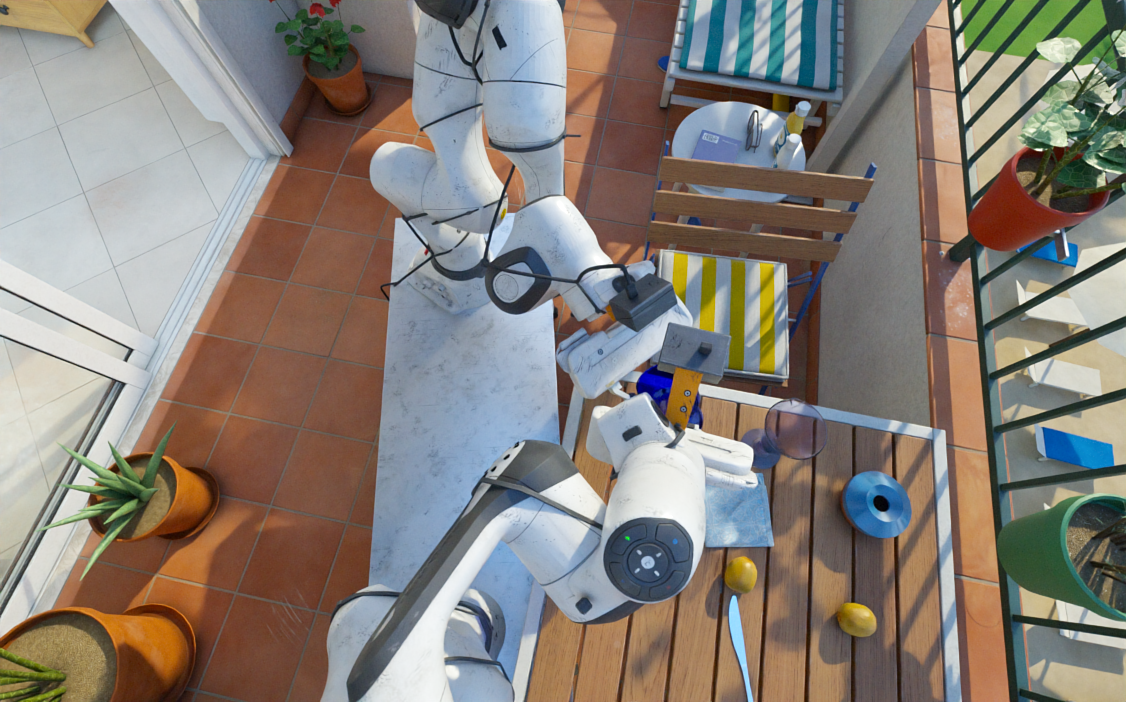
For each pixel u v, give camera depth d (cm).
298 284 188.1
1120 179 80.9
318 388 174.0
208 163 207.1
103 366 156.3
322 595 151.5
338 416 170.6
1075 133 72.2
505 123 65.2
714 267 135.9
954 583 96.2
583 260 70.0
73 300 147.3
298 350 178.7
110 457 164.7
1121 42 72.4
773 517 90.3
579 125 216.0
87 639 122.0
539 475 45.7
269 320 182.7
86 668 119.9
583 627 149.0
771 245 120.0
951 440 105.9
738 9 190.4
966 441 105.8
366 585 152.4
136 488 136.4
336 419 170.2
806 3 192.0
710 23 188.1
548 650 82.6
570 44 232.9
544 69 63.0
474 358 115.7
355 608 63.5
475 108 81.2
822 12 190.6
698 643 83.2
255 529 157.7
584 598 43.6
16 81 221.7
